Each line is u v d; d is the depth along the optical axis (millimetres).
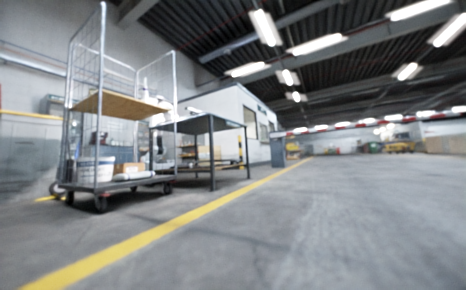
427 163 3196
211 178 1701
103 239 733
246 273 466
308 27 6693
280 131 4229
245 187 1790
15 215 1210
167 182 1695
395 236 616
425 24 5944
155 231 786
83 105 1471
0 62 3197
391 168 2731
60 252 642
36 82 3584
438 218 747
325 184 1696
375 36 6747
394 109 19779
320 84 12059
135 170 1783
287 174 2744
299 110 19320
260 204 1126
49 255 625
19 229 919
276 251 564
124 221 948
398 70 10596
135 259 566
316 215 869
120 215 1064
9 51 3309
